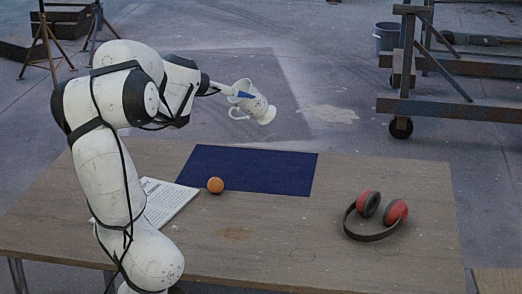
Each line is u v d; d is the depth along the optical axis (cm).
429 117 444.2
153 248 135.5
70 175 216.8
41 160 385.7
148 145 236.8
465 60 466.5
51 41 589.4
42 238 184.2
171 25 630.6
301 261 176.5
